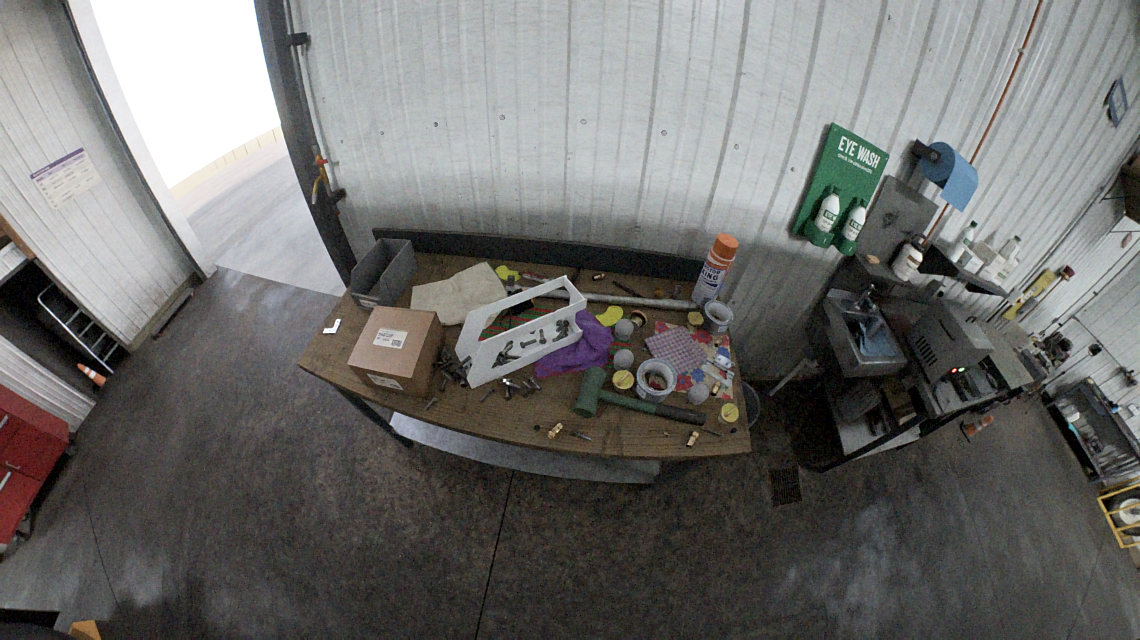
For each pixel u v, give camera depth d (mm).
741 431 571
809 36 373
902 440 781
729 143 660
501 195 923
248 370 1398
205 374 1244
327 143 828
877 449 814
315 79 634
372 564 752
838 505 815
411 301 881
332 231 1037
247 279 2200
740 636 471
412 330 666
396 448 1254
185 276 1968
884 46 274
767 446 1221
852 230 625
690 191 807
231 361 1412
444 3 498
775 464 1127
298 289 2105
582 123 727
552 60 614
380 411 1401
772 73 492
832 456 1054
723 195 792
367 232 1128
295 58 502
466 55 616
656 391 622
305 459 1069
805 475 1025
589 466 1066
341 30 516
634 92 643
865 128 467
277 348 1602
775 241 845
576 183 866
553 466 1067
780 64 465
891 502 667
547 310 866
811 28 355
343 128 785
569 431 607
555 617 679
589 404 606
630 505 1097
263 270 2321
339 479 1046
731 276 994
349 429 1280
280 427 1164
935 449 740
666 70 580
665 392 618
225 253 2660
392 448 1250
